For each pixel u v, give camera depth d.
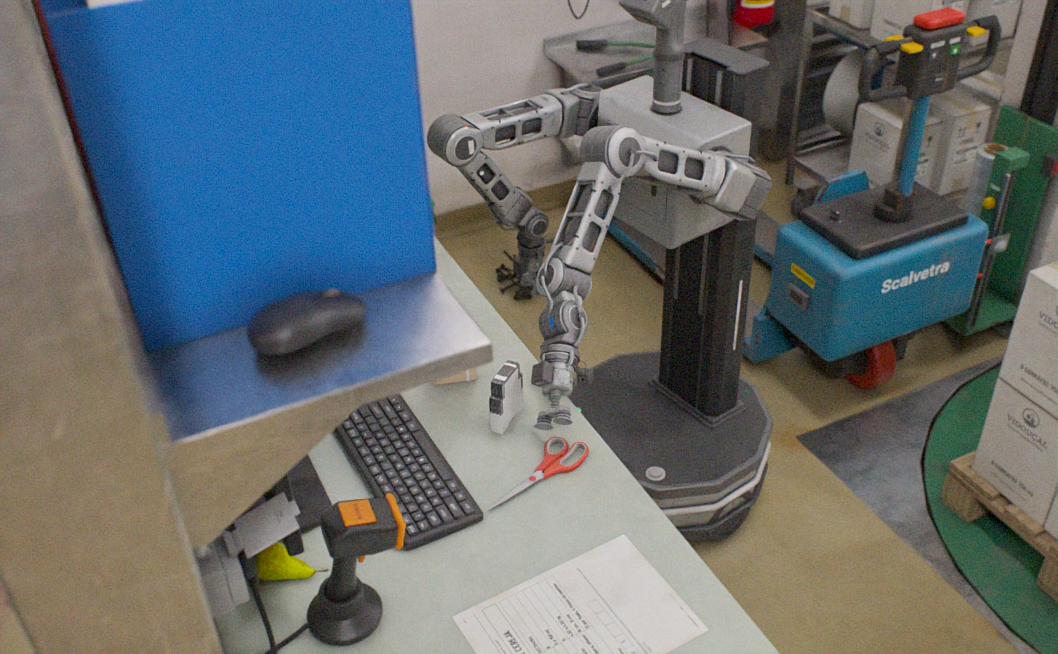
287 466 1.042
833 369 3.213
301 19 0.875
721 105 2.329
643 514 1.684
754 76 2.276
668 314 2.767
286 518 1.342
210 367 0.953
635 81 2.421
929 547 2.775
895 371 3.361
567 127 2.431
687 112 2.283
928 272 2.981
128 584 0.784
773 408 3.233
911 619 2.592
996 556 2.745
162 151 0.880
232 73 0.872
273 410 0.904
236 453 1.006
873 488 2.952
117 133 0.855
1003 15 3.411
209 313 0.978
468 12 3.667
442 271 2.264
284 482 1.425
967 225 3.002
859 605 2.630
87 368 0.678
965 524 2.836
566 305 1.854
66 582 0.758
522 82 3.910
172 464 0.883
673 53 2.197
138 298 0.938
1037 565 2.718
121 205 0.888
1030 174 3.255
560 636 1.498
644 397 2.899
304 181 0.952
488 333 2.081
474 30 3.713
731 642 1.484
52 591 0.756
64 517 0.729
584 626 1.511
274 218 0.958
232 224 0.942
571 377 1.825
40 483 0.706
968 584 2.674
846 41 4.110
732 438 2.758
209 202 0.922
